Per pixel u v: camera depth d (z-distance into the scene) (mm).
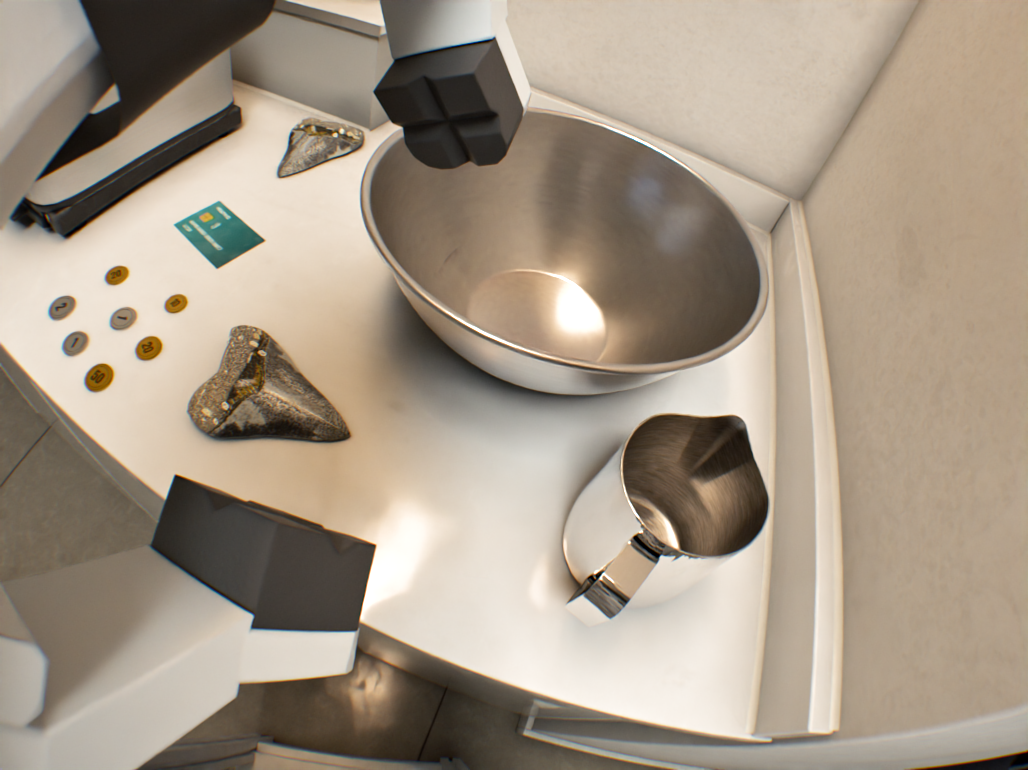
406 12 66
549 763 746
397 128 590
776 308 554
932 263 320
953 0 387
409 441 316
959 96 343
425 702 770
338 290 384
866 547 262
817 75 563
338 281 391
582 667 245
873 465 296
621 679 245
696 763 596
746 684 259
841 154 578
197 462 245
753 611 299
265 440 276
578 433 367
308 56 515
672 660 261
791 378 441
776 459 399
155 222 355
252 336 303
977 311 255
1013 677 125
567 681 236
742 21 547
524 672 233
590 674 243
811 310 481
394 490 288
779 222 671
